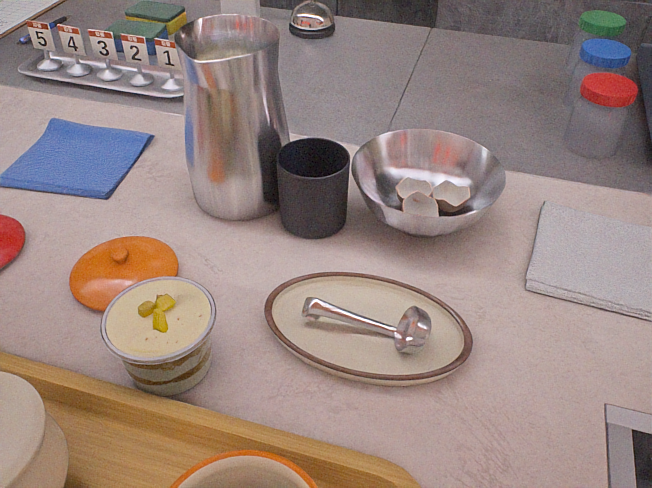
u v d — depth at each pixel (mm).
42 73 965
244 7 1150
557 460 492
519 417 522
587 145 845
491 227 711
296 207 662
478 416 522
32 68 995
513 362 565
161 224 709
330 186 643
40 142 823
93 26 1135
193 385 533
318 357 559
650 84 888
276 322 588
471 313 610
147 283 543
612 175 791
